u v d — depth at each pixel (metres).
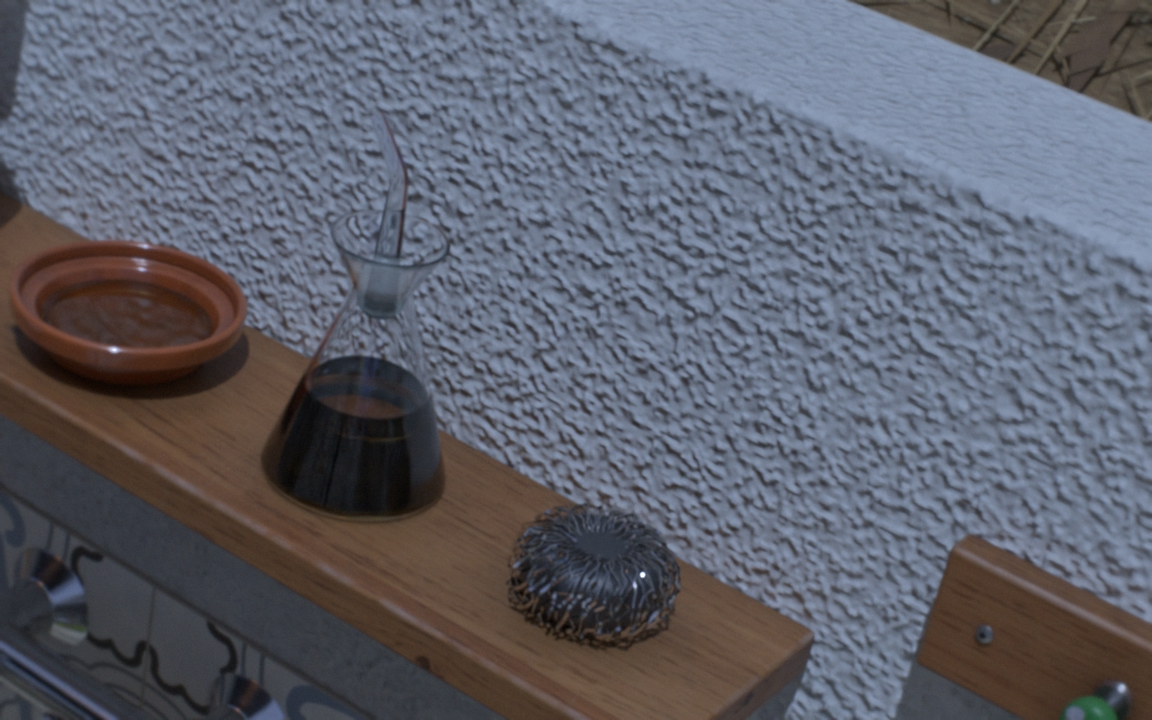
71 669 1.201
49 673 1.197
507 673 0.913
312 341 1.100
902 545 0.944
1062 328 0.871
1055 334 0.874
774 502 0.974
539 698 0.905
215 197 1.106
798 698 1.001
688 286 0.964
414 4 0.999
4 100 1.171
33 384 1.032
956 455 0.916
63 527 1.249
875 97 0.931
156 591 1.220
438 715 1.132
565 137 0.976
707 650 0.952
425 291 1.049
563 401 1.023
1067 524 0.897
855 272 0.915
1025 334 0.881
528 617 0.948
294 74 1.052
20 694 1.319
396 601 0.940
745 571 0.995
